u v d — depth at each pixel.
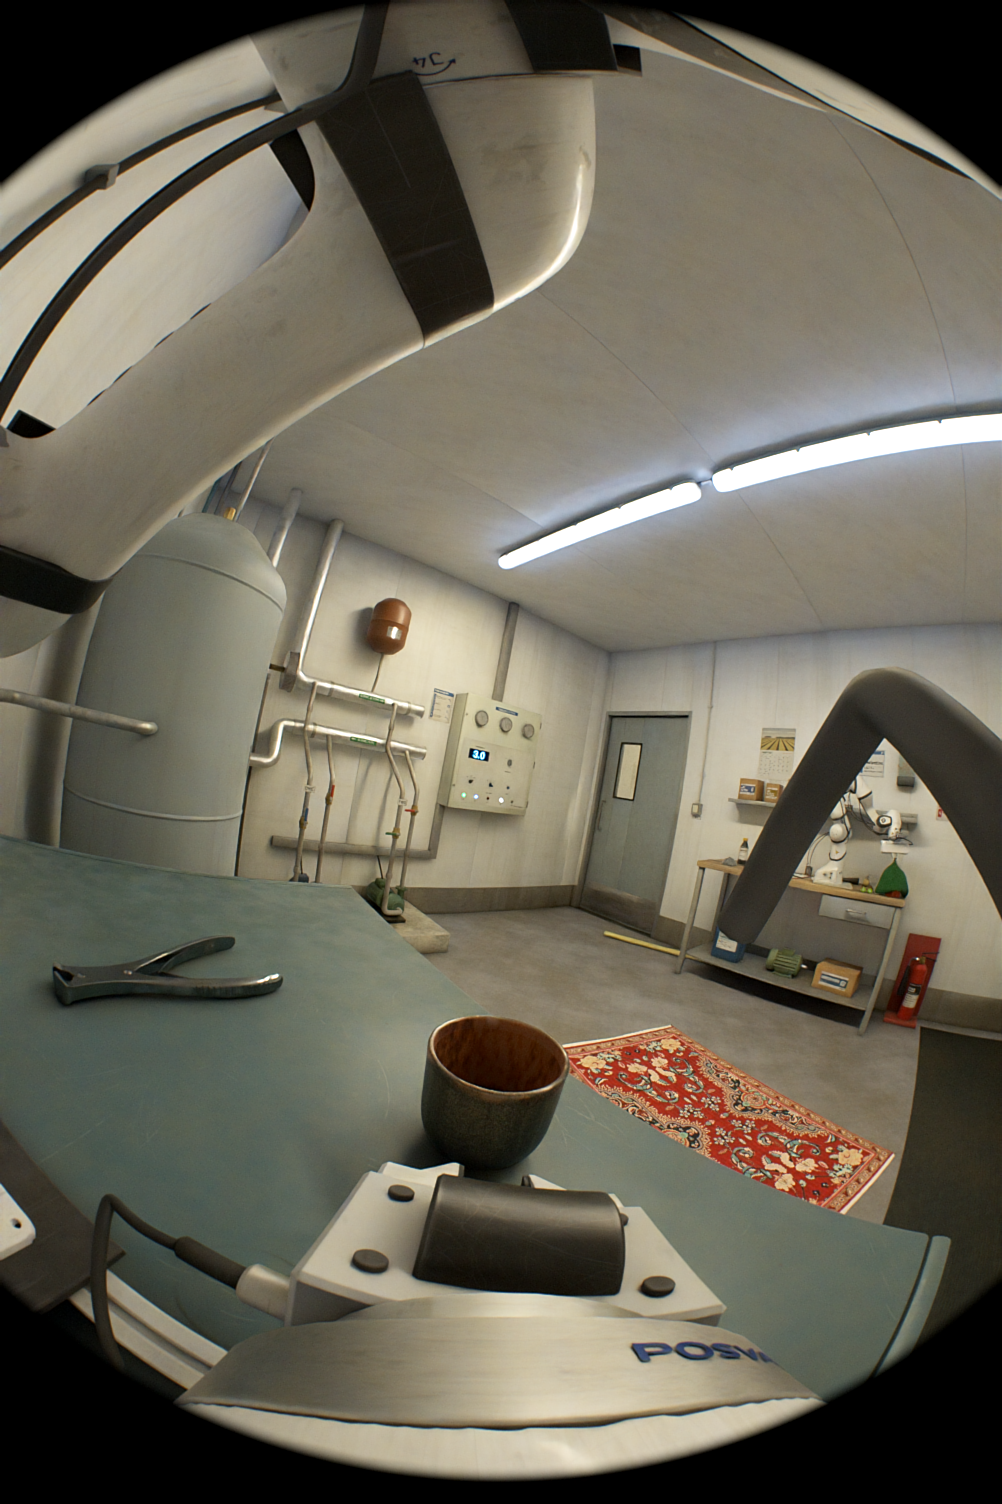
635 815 4.205
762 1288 0.069
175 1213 0.085
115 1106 0.132
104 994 0.218
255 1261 0.079
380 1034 0.320
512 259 0.073
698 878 2.913
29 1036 0.134
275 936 0.456
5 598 0.072
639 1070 1.592
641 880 3.981
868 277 0.491
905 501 1.336
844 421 1.114
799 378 1.026
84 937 0.282
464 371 1.420
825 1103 1.164
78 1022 0.178
